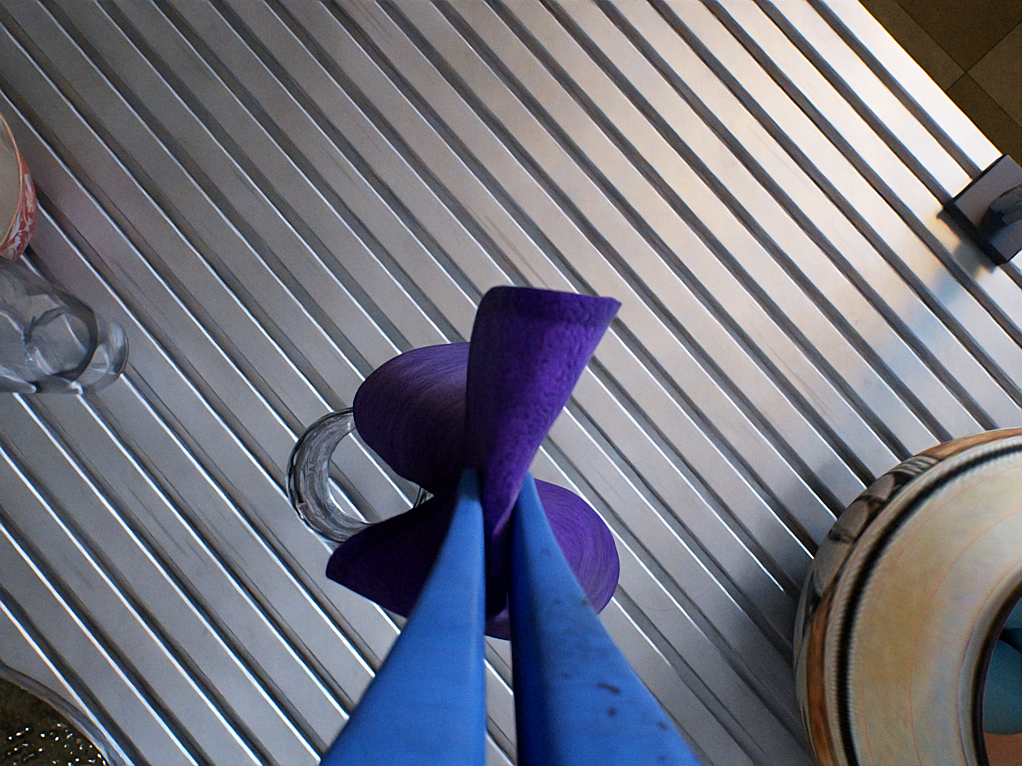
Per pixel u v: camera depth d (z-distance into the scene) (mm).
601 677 83
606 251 569
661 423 545
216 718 514
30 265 541
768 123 577
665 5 578
